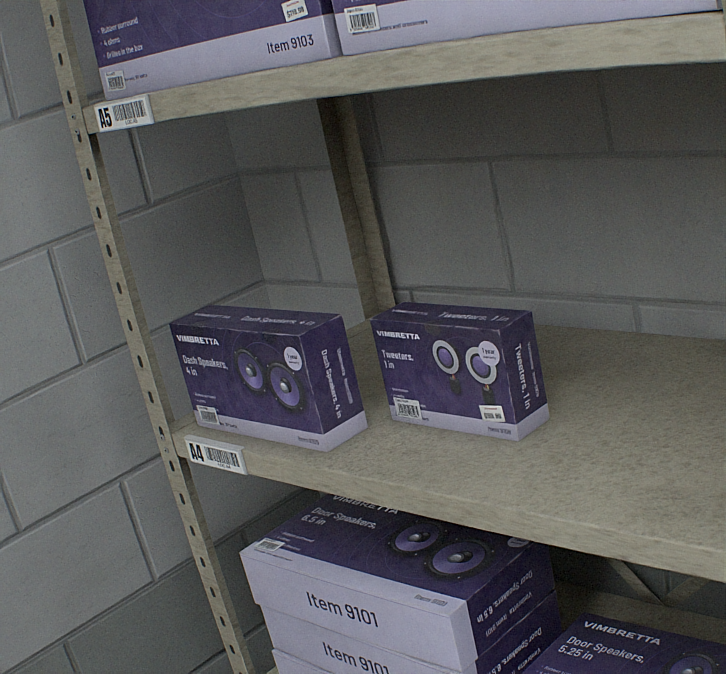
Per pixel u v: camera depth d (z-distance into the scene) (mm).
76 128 1272
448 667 1258
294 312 1288
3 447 1580
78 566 1699
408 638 1286
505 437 1182
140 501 1782
